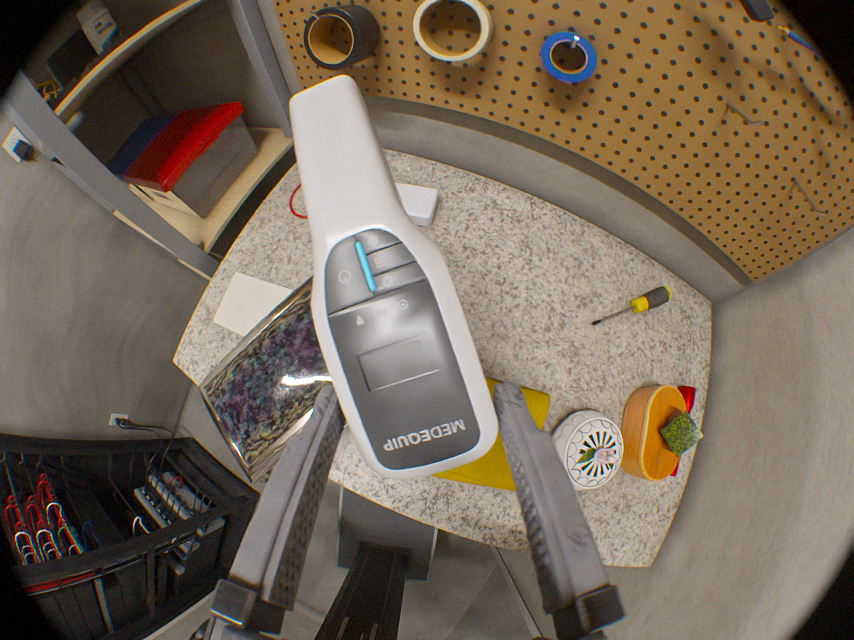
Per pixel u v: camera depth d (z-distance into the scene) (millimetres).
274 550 52
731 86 86
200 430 1161
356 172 106
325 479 91
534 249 425
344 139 107
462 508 321
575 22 143
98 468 490
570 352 379
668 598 184
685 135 186
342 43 259
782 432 151
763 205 162
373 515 872
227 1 144
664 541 285
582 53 176
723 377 331
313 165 108
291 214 449
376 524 862
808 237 114
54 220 263
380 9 196
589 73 182
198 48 256
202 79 354
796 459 103
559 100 252
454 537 1047
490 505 322
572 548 50
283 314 250
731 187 189
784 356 187
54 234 280
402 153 488
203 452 1073
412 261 107
